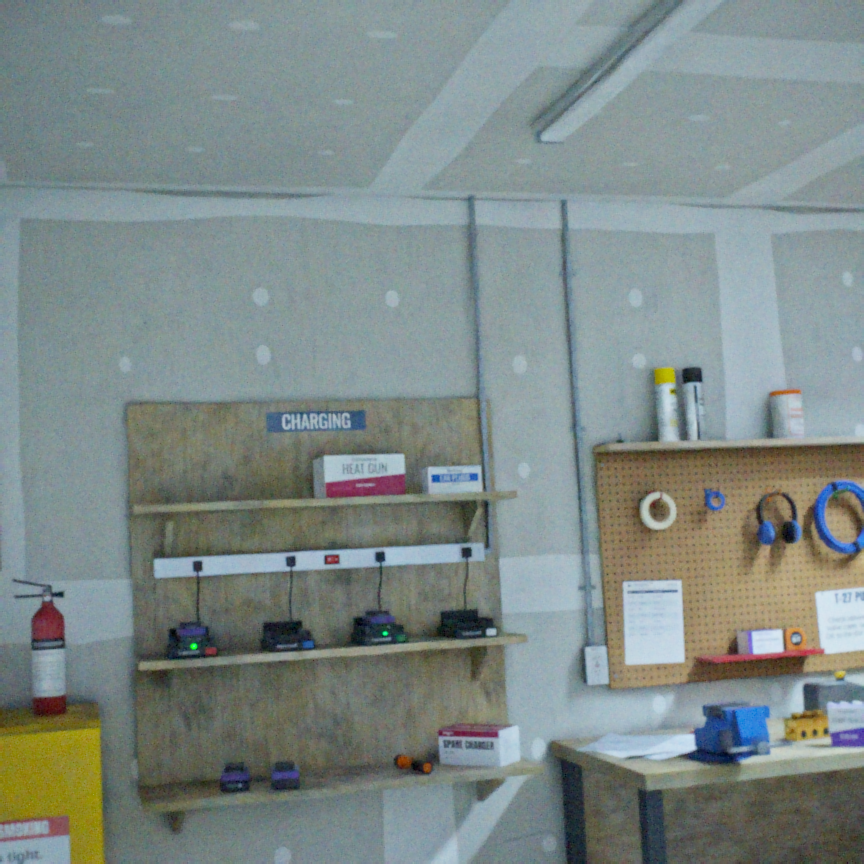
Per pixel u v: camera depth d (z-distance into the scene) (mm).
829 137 3612
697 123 3433
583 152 3640
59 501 3633
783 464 4233
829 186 4128
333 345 3893
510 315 4056
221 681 3681
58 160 3469
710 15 2723
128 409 3691
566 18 2701
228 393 3793
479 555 3882
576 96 3093
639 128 3452
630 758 3537
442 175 3795
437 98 3144
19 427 3625
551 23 2724
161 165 3561
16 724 3184
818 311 4357
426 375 3962
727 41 2870
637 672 4019
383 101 3146
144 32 2663
